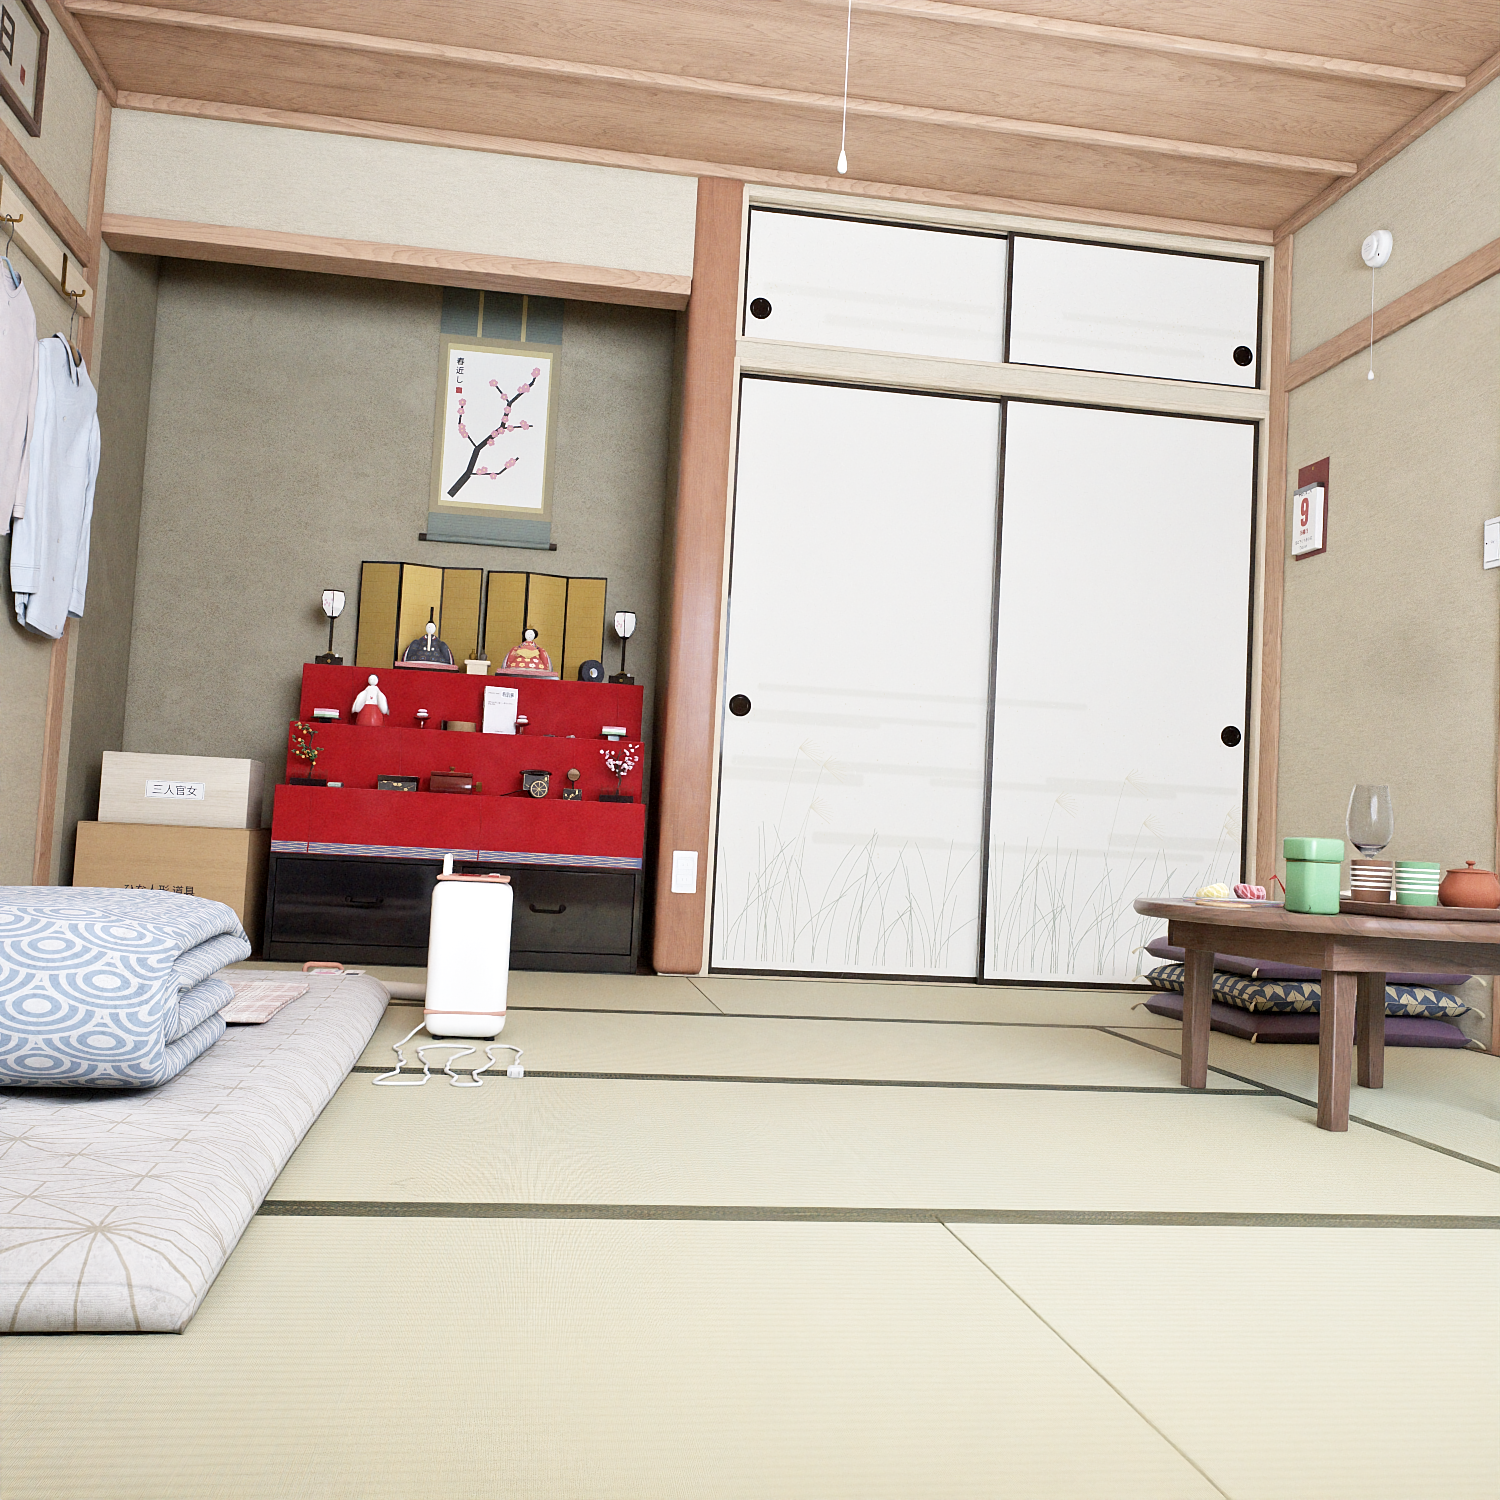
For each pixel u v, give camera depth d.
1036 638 4.501
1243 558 4.621
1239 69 3.701
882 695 4.450
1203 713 4.572
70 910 1.713
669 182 4.365
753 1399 1.075
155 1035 1.649
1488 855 3.458
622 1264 1.393
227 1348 1.123
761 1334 1.217
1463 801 3.563
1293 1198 1.813
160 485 4.727
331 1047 2.221
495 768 4.380
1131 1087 2.619
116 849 4.098
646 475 4.974
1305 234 4.489
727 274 4.362
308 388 4.816
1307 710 4.308
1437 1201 1.837
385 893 4.146
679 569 4.298
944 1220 1.618
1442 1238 1.653
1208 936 2.584
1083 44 3.623
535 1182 1.696
